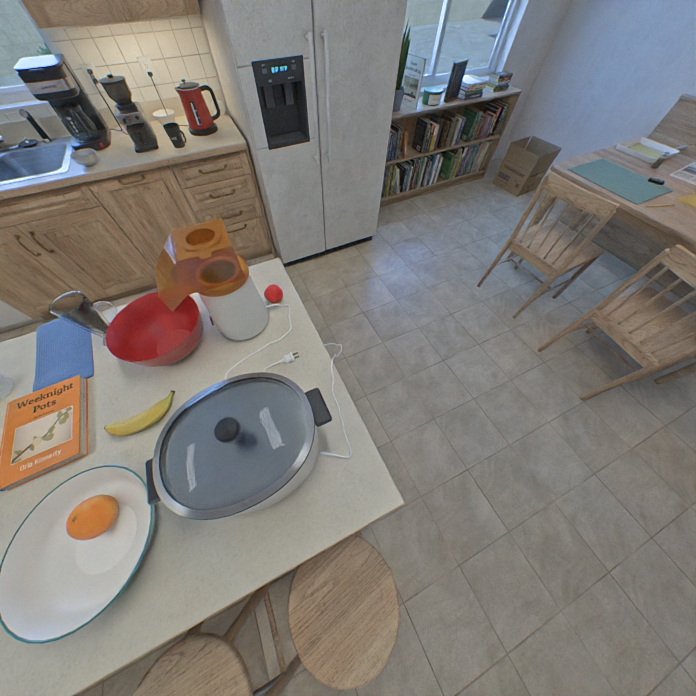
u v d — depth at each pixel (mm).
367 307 2040
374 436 1516
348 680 617
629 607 1121
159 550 530
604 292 2088
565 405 1599
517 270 2237
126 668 1048
